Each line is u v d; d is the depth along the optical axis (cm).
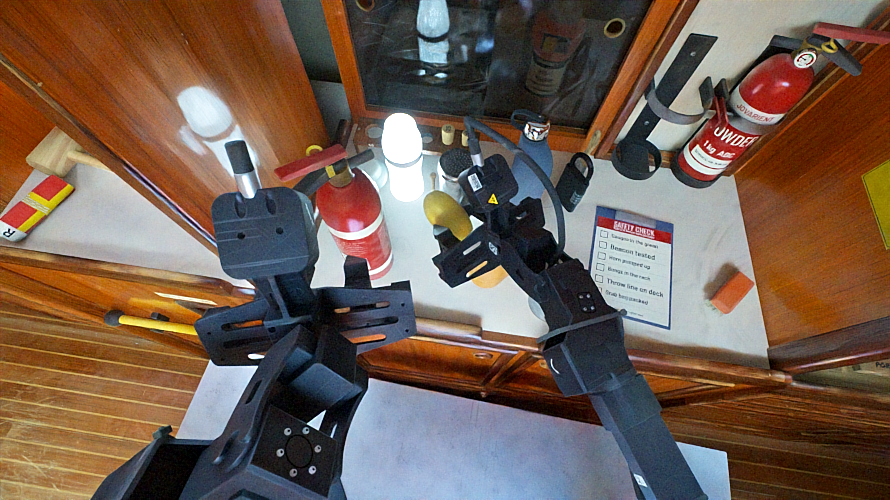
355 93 76.3
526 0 88.4
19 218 70.1
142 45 33.2
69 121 28.3
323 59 110.6
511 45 94.5
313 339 22.0
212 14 40.8
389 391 75.6
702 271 71.8
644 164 78.2
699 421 119.4
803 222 63.3
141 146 34.6
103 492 19.0
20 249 67.5
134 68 32.8
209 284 66.0
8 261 70.7
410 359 96.5
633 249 72.9
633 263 71.6
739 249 74.1
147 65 34.0
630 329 66.8
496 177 37.6
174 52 36.7
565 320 34.9
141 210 75.9
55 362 147.4
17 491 129.8
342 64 70.5
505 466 70.8
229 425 18.8
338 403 23.2
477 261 44.8
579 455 71.9
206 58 40.9
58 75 27.0
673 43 57.2
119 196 77.0
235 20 44.6
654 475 31.6
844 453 142.6
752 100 59.5
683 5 52.2
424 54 79.1
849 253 55.0
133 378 145.9
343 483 68.8
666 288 69.7
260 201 20.3
